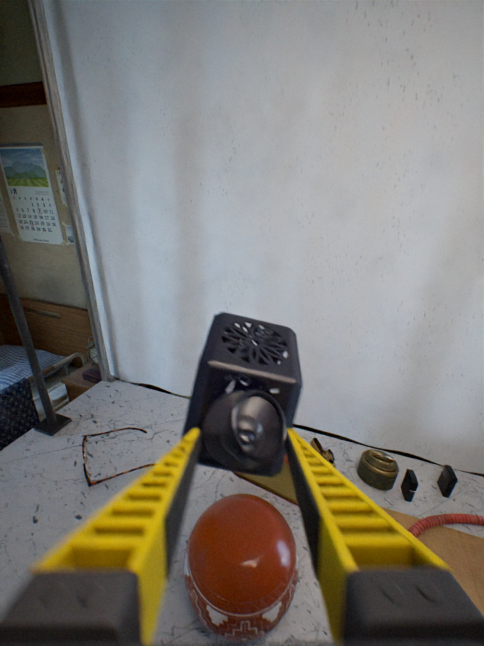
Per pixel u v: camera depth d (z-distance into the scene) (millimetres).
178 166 605
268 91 501
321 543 92
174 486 107
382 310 584
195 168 601
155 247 700
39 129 1381
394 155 482
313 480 111
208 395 179
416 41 421
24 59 1270
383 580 68
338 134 494
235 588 335
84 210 728
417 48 424
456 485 615
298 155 526
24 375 1569
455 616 60
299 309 639
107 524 86
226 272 665
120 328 837
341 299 604
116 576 68
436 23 408
